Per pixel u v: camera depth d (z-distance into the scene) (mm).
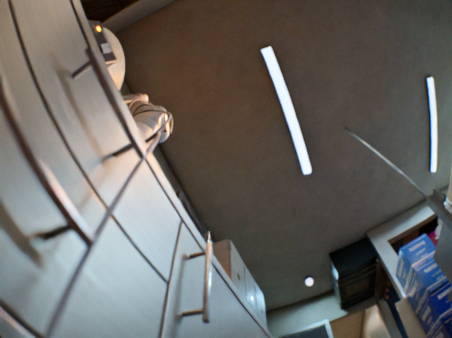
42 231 163
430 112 2128
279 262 3041
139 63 1956
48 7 225
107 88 280
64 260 175
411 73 1975
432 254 1266
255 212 2664
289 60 1980
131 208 322
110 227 262
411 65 1936
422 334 1093
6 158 145
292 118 2138
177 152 2339
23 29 177
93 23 392
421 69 1944
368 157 2403
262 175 2466
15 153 157
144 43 1880
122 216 294
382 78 2022
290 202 2619
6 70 154
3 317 88
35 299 125
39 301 128
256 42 1911
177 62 1972
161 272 327
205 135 2272
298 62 1986
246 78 2051
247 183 2502
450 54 1816
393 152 2381
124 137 370
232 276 1426
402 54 1893
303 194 2579
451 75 1932
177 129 2239
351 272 2601
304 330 2950
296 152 2364
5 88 117
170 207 446
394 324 2311
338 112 2187
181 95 2103
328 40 1887
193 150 2334
